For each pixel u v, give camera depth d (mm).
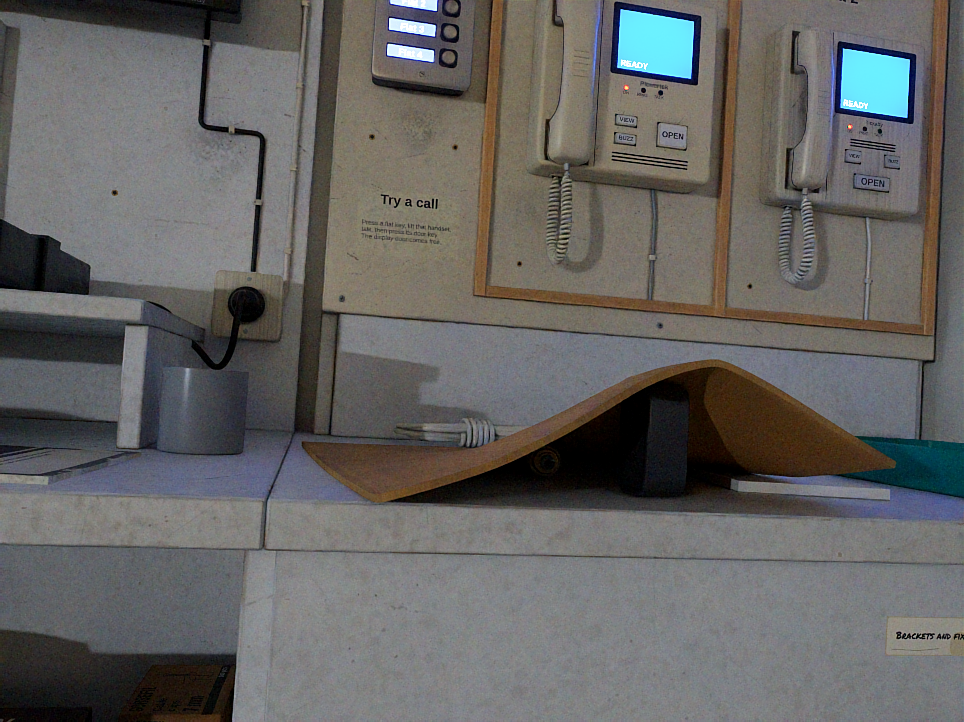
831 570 433
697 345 903
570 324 869
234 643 828
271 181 846
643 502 436
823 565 432
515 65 863
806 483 528
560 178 864
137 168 819
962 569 450
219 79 838
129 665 807
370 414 827
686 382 460
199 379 541
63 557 797
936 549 437
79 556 800
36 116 801
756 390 435
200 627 822
